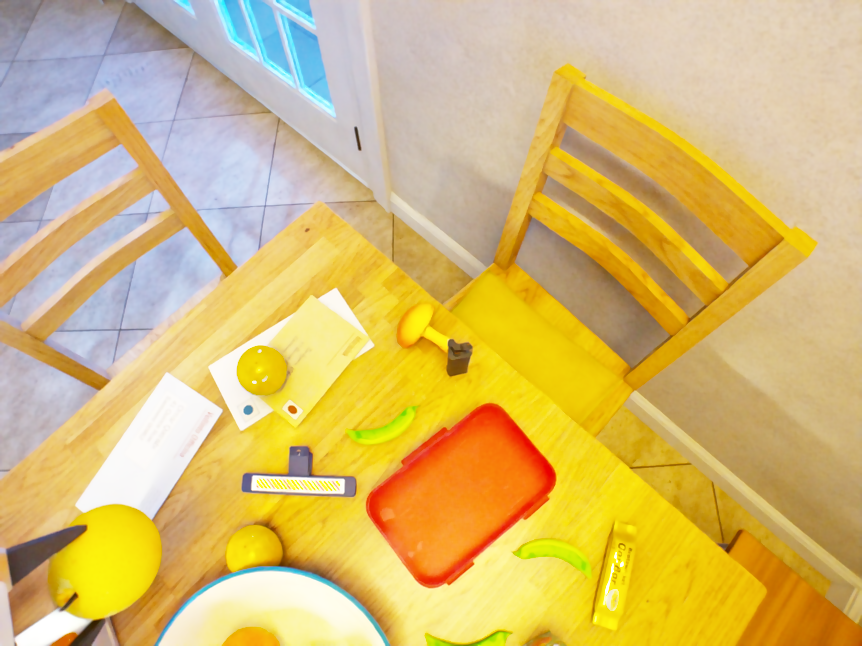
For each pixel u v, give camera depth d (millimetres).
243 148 1839
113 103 673
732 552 855
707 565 587
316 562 602
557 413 670
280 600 565
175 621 502
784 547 1258
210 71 2022
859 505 952
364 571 597
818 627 804
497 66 872
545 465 574
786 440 986
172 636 505
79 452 658
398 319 729
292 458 637
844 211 587
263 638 516
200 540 612
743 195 580
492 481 567
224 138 1863
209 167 1808
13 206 681
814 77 512
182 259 1654
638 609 570
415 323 659
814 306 716
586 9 660
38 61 2100
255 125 1884
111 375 1018
